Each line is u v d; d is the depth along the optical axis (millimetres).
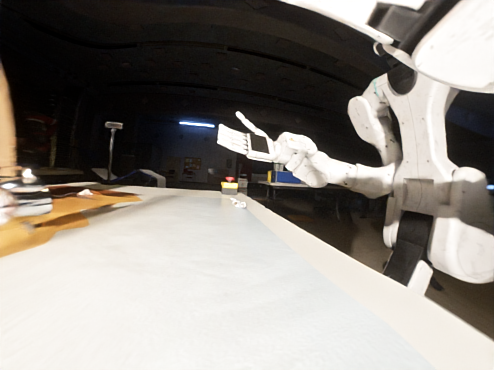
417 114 317
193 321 86
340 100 6402
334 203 6351
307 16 2399
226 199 631
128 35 2920
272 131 12515
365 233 2580
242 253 198
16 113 1794
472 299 872
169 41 3454
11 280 88
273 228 313
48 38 3013
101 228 200
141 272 128
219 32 3381
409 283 291
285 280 145
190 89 6516
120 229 216
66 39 2825
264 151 482
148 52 3855
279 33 2608
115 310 74
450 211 244
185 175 12302
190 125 12104
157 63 4515
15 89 1784
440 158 289
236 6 2074
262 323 91
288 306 109
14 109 1798
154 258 159
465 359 66
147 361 53
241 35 3496
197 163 12486
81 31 2733
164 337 67
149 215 315
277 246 226
